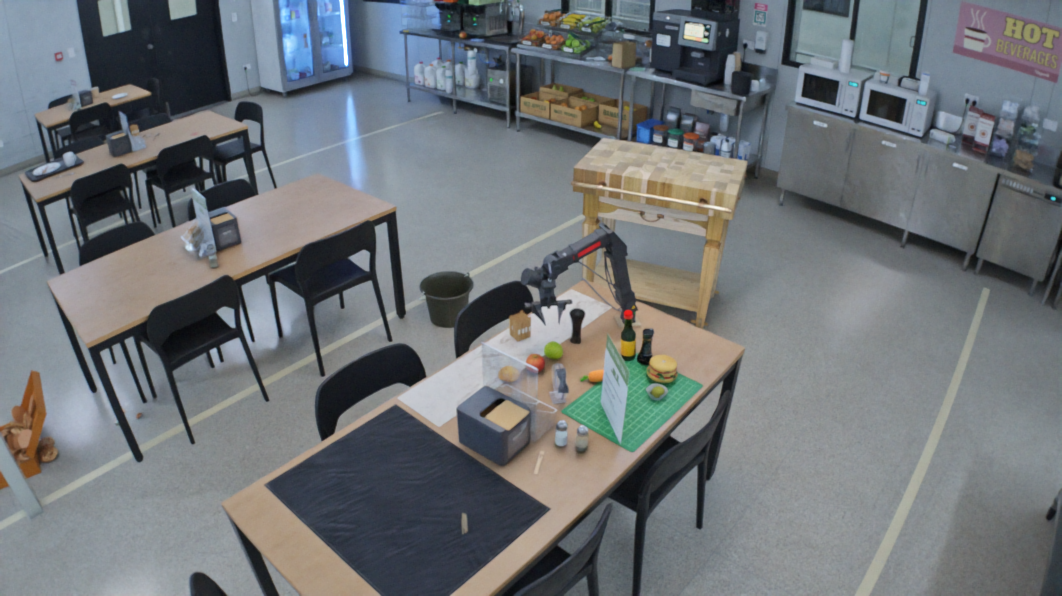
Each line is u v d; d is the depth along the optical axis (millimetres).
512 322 2619
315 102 8334
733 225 5201
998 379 3457
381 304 3751
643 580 2484
